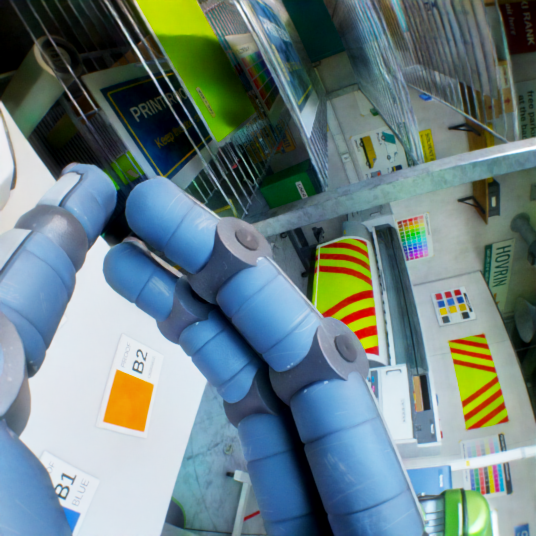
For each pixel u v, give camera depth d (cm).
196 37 45.6
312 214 39.3
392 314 237.7
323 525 5.1
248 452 6.5
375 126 272.1
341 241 276.2
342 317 209.0
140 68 50.3
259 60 83.3
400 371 161.9
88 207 5.7
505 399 236.5
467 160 29.7
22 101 38.0
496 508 165.8
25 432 16.0
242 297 6.1
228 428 171.6
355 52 64.0
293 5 94.3
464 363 292.5
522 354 430.2
